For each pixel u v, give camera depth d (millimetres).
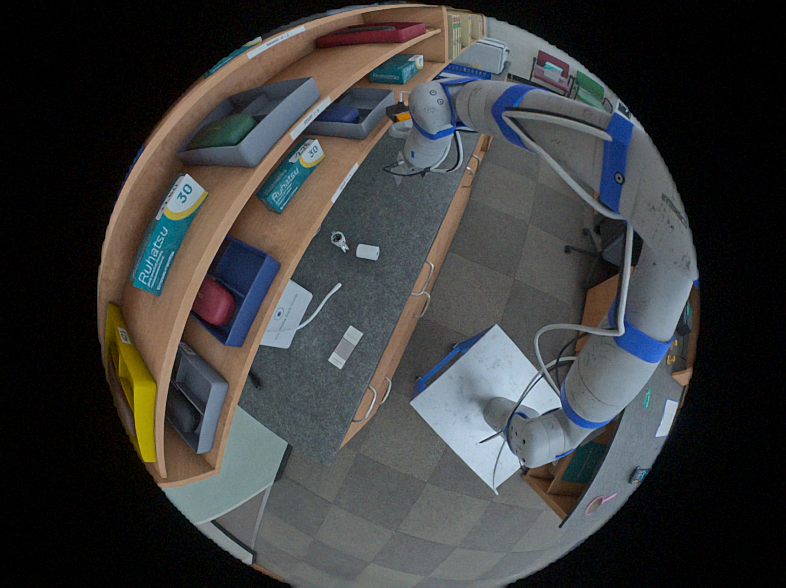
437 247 1033
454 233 1607
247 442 908
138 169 90
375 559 1178
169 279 229
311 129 453
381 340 689
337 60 325
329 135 461
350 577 1105
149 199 253
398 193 798
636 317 148
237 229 428
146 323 220
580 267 1570
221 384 333
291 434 645
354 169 442
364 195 809
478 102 180
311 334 711
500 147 1896
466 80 205
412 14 329
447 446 1392
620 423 662
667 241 72
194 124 261
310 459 1438
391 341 858
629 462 587
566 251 1583
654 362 131
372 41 339
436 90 224
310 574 1104
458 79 217
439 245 1072
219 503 699
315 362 691
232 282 394
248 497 993
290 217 417
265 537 1247
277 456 1279
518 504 1216
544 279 1579
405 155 421
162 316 217
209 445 316
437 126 269
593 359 186
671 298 112
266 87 260
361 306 717
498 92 156
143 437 152
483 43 792
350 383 668
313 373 684
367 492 1353
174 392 315
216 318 337
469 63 984
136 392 155
